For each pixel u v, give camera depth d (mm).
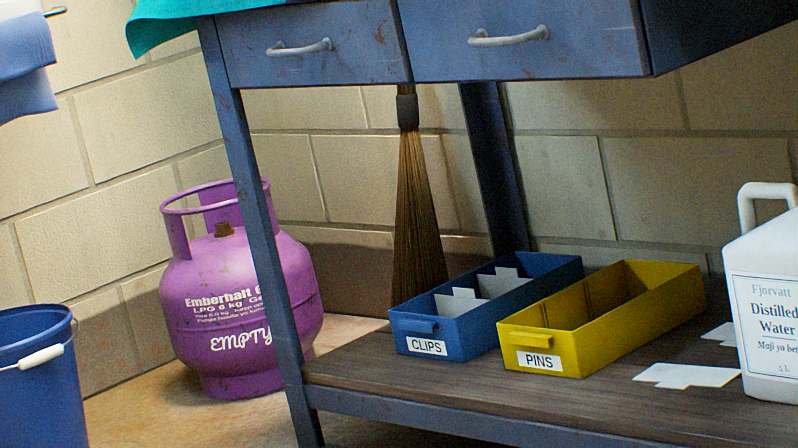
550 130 3139
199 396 3436
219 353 3312
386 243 3578
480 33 2329
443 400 2676
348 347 2995
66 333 3143
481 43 2280
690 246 2982
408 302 2914
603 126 3038
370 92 3464
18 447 3101
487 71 2356
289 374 2934
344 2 2525
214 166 3749
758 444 2232
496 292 2984
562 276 2923
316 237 3746
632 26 2144
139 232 3633
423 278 3352
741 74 2782
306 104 3625
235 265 3298
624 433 2407
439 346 2815
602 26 2180
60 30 3491
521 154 3207
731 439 2265
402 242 3358
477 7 2330
